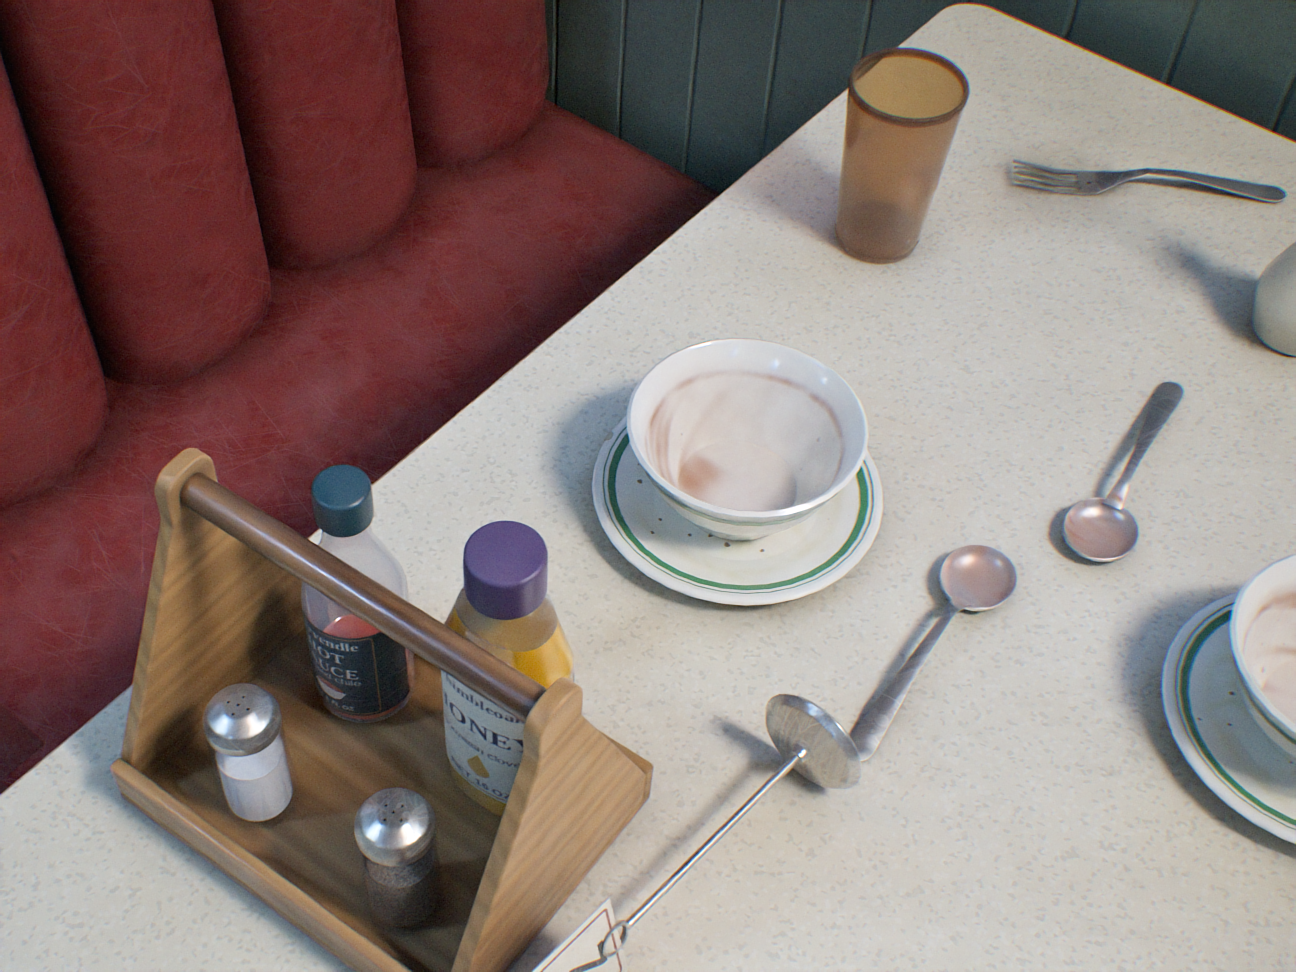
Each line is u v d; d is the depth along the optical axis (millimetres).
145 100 1326
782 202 1216
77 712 1307
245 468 1455
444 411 1492
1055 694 958
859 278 1167
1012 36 1330
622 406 1098
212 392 1511
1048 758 933
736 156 1714
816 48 1558
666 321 1144
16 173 1274
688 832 909
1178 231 1190
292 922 874
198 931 879
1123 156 1240
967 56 1315
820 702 958
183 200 1401
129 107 1319
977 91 1289
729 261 1179
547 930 876
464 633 798
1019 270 1169
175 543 830
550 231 1632
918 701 957
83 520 1423
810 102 1603
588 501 1050
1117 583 1005
